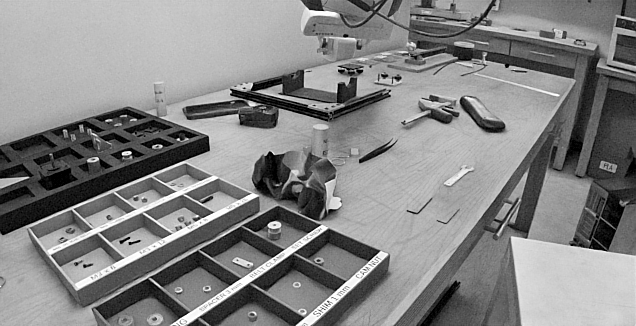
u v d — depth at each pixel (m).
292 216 0.529
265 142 0.796
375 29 0.878
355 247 0.478
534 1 2.982
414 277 0.451
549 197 2.437
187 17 0.997
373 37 0.901
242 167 0.695
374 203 0.597
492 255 1.589
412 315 0.431
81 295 0.383
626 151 2.734
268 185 0.595
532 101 1.139
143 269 0.440
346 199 0.606
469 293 1.393
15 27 0.682
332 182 0.541
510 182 0.697
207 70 1.101
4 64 0.688
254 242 0.487
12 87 0.715
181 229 0.516
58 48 0.768
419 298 0.431
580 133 3.098
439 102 1.054
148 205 0.530
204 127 0.867
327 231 0.494
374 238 0.518
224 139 0.807
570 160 2.976
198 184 0.586
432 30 3.051
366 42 0.927
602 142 2.840
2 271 0.424
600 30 2.731
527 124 0.943
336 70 1.386
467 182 0.661
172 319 0.381
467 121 0.942
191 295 0.413
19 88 0.727
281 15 1.253
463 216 0.567
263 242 0.476
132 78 0.932
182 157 0.709
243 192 0.578
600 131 2.984
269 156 0.583
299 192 0.574
